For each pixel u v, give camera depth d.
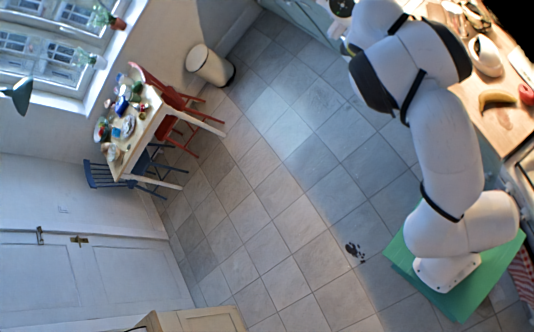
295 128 1.653
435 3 0.293
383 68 0.261
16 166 2.238
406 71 0.239
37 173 2.331
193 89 2.246
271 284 1.967
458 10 0.209
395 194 1.240
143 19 1.547
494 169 0.485
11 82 1.868
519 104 0.244
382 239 1.339
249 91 1.879
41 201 2.214
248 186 2.030
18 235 1.959
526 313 0.644
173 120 1.981
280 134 1.750
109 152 2.144
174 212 2.744
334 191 1.525
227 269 2.282
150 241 2.704
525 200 0.351
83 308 1.985
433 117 0.236
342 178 1.471
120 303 2.180
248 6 1.549
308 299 1.749
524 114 0.243
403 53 0.225
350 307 1.530
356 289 1.492
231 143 2.100
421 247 0.431
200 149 2.376
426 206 0.382
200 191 2.436
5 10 1.292
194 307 2.605
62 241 2.150
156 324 1.659
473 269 0.538
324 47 1.333
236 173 2.103
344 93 1.333
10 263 1.831
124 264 2.388
